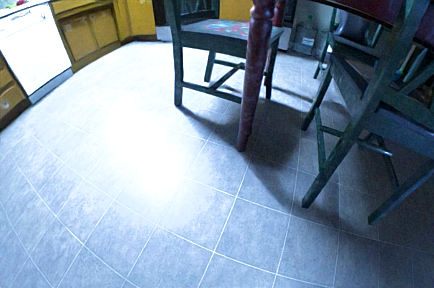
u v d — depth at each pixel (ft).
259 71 1.581
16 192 1.997
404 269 1.252
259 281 1.496
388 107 0.993
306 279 1.456
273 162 2.504
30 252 1.439
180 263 1.632
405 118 0.916
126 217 1.946
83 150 2.657
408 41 0.559
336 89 4.154
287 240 1.770
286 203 2.077
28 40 2.943
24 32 2.726
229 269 1.594
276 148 2.681
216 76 4.260
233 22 2.552
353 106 1.264
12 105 3.189
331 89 4.120
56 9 3.268
